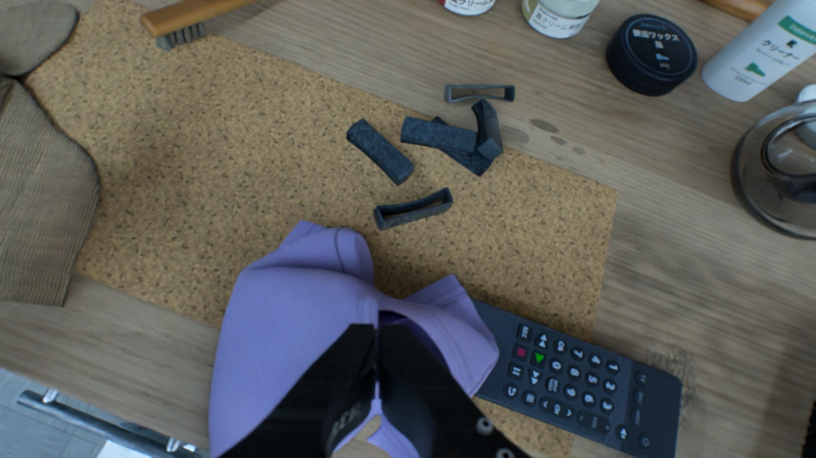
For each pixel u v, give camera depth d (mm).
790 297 351
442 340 210
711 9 463
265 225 308
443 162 345
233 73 347
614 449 291
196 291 286
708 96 417
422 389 126
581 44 417
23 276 273
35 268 274
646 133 390
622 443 269
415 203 312
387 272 308
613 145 380
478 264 320
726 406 312
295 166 327
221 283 290
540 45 409
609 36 426
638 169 374
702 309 336
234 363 258
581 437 291
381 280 305
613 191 358
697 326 331
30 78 322
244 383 254
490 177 347
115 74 333
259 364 254
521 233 333
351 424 136
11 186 289
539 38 412
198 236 298
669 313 331
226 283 290
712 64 411
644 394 280
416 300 288
